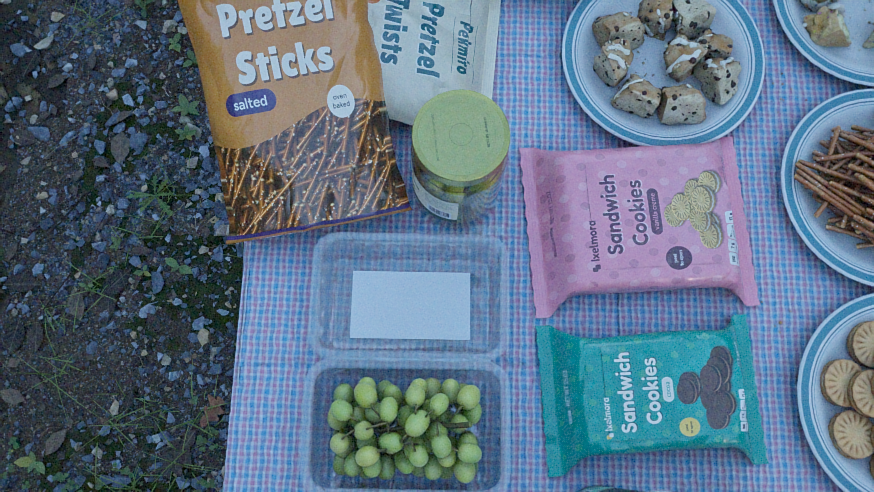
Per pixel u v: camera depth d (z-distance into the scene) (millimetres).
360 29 794
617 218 815
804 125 877
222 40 780
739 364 797
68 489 1509
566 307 846
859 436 799
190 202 1649
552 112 898
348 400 781
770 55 917
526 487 802
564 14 927
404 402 782
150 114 1695
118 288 1599
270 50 779
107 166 1661
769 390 827
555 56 915
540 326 836
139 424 1540
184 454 1521
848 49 916
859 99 885
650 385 780
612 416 773
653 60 911
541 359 827
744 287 848
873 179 853
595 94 889
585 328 841
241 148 794
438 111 736
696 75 889
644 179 827
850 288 853
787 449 813
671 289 834
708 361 786
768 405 823
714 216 817
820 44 906
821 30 898
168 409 1516
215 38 782
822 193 846
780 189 878
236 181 807
